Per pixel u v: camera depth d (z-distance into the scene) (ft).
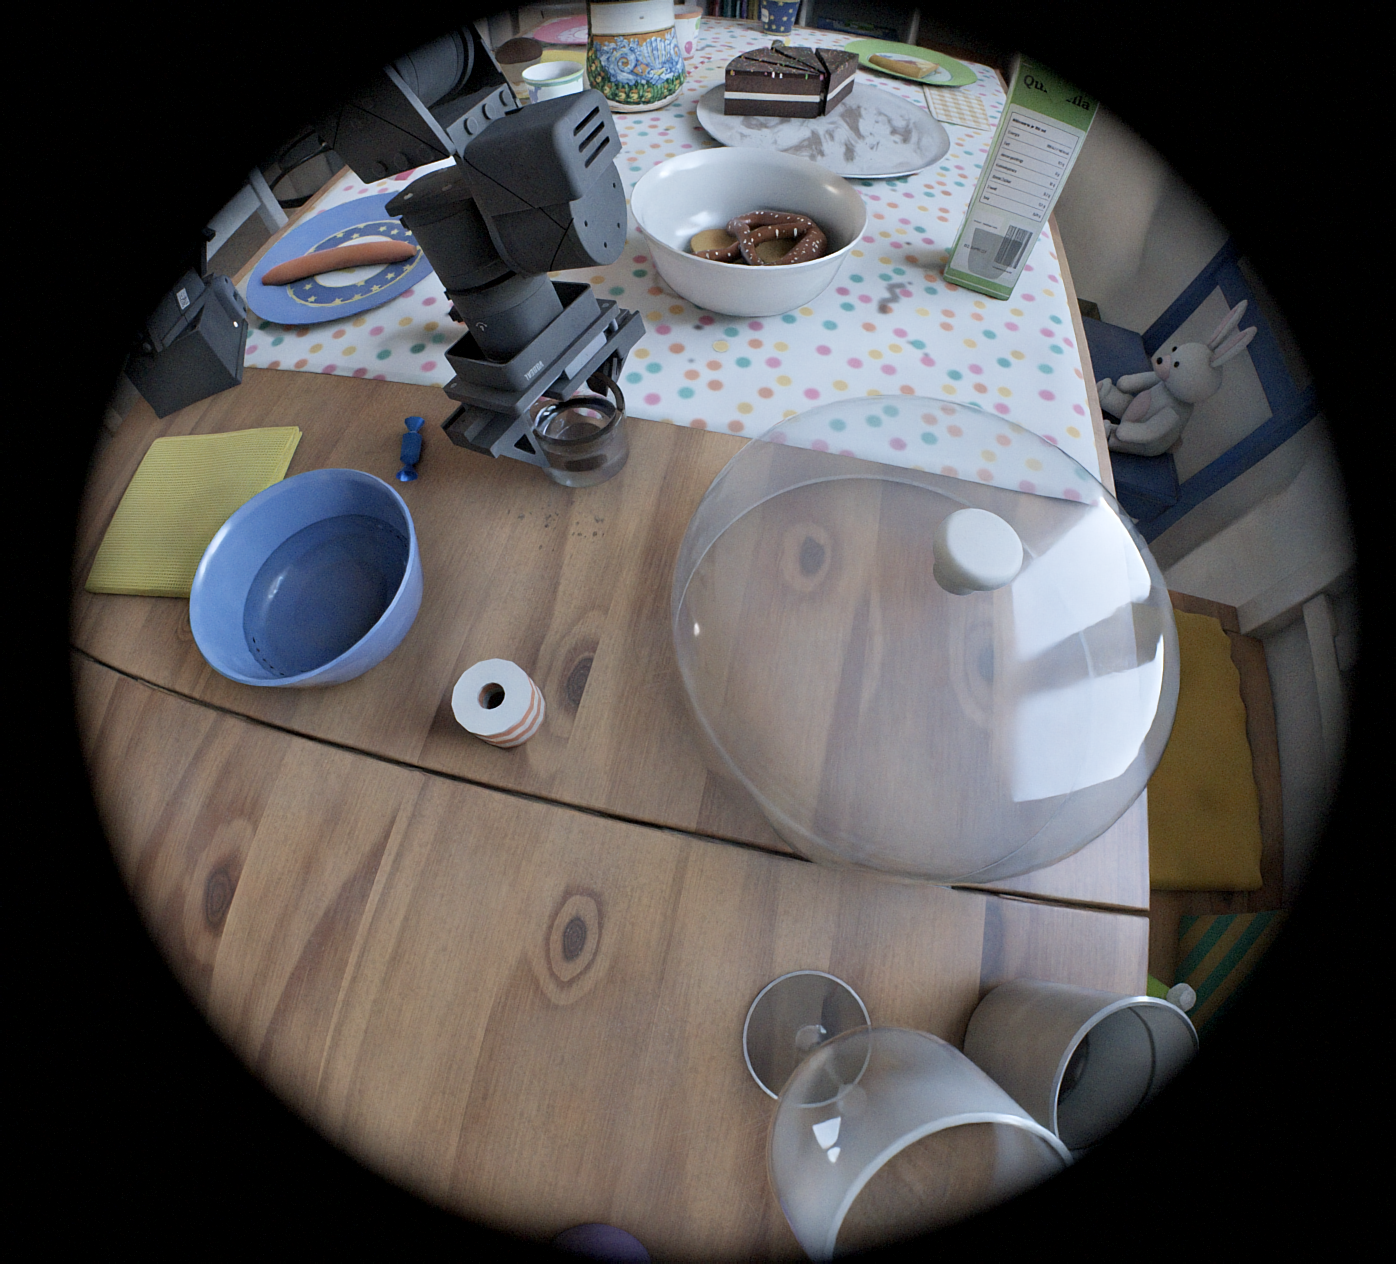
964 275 1.671
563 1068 0.862
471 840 1.007
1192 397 2.316
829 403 1.056
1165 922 1.815
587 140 0.770
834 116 2.143
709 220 1.691
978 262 1.618
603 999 0.909
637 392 1.464
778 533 1.301
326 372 1.479
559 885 0.982
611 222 0.872
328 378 1.471
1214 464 2.441
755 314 1.494
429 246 0.869
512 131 0.697
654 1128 0.829
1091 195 4.588
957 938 0.964
